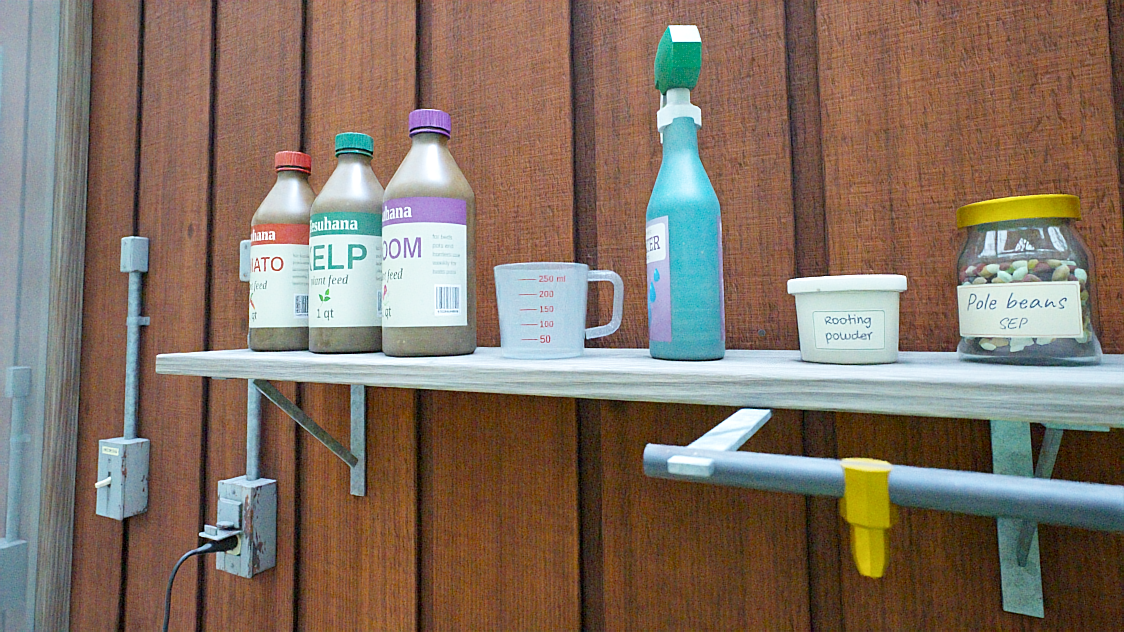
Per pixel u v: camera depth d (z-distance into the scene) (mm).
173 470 966
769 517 531
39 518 1087
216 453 916
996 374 307
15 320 1267
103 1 1155
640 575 585
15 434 1197
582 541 628
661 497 579
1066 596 432
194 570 926
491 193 692
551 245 651
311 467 814
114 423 1059
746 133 558
